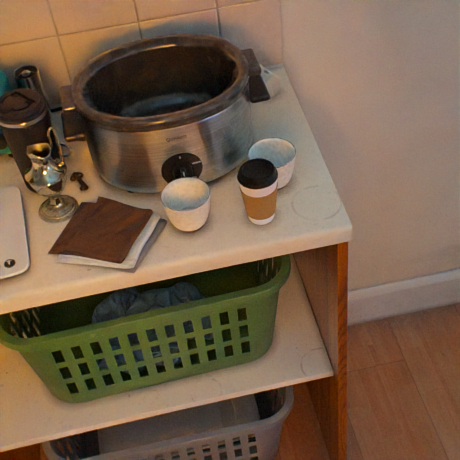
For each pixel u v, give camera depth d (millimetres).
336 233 1343
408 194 2034
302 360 1728
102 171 1426
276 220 1364
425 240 2167
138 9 1537
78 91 1378
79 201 1440
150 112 1520
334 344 1629
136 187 1411
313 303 1791
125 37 1571
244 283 1890
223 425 2057
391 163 1950
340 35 1674
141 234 1352
